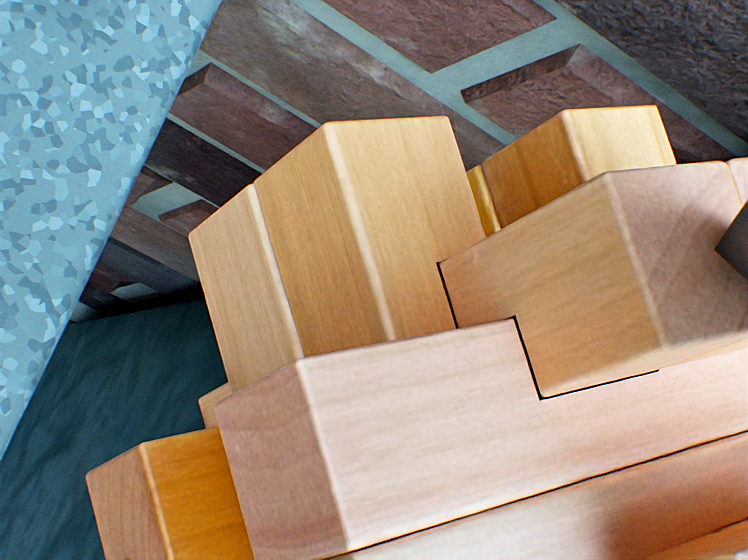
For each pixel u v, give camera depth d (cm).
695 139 38.4
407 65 41.1
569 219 10.6
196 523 12.5
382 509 9.8
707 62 33.8
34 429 90.8
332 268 12.1
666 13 32.3
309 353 12.6
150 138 29.7
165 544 12.2
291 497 10.2
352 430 9.9
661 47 33.9
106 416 78.0
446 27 37.1
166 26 29.9
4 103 27.8
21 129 28.0
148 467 12.4
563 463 11.1
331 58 41.7
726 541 10.5
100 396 81.1
